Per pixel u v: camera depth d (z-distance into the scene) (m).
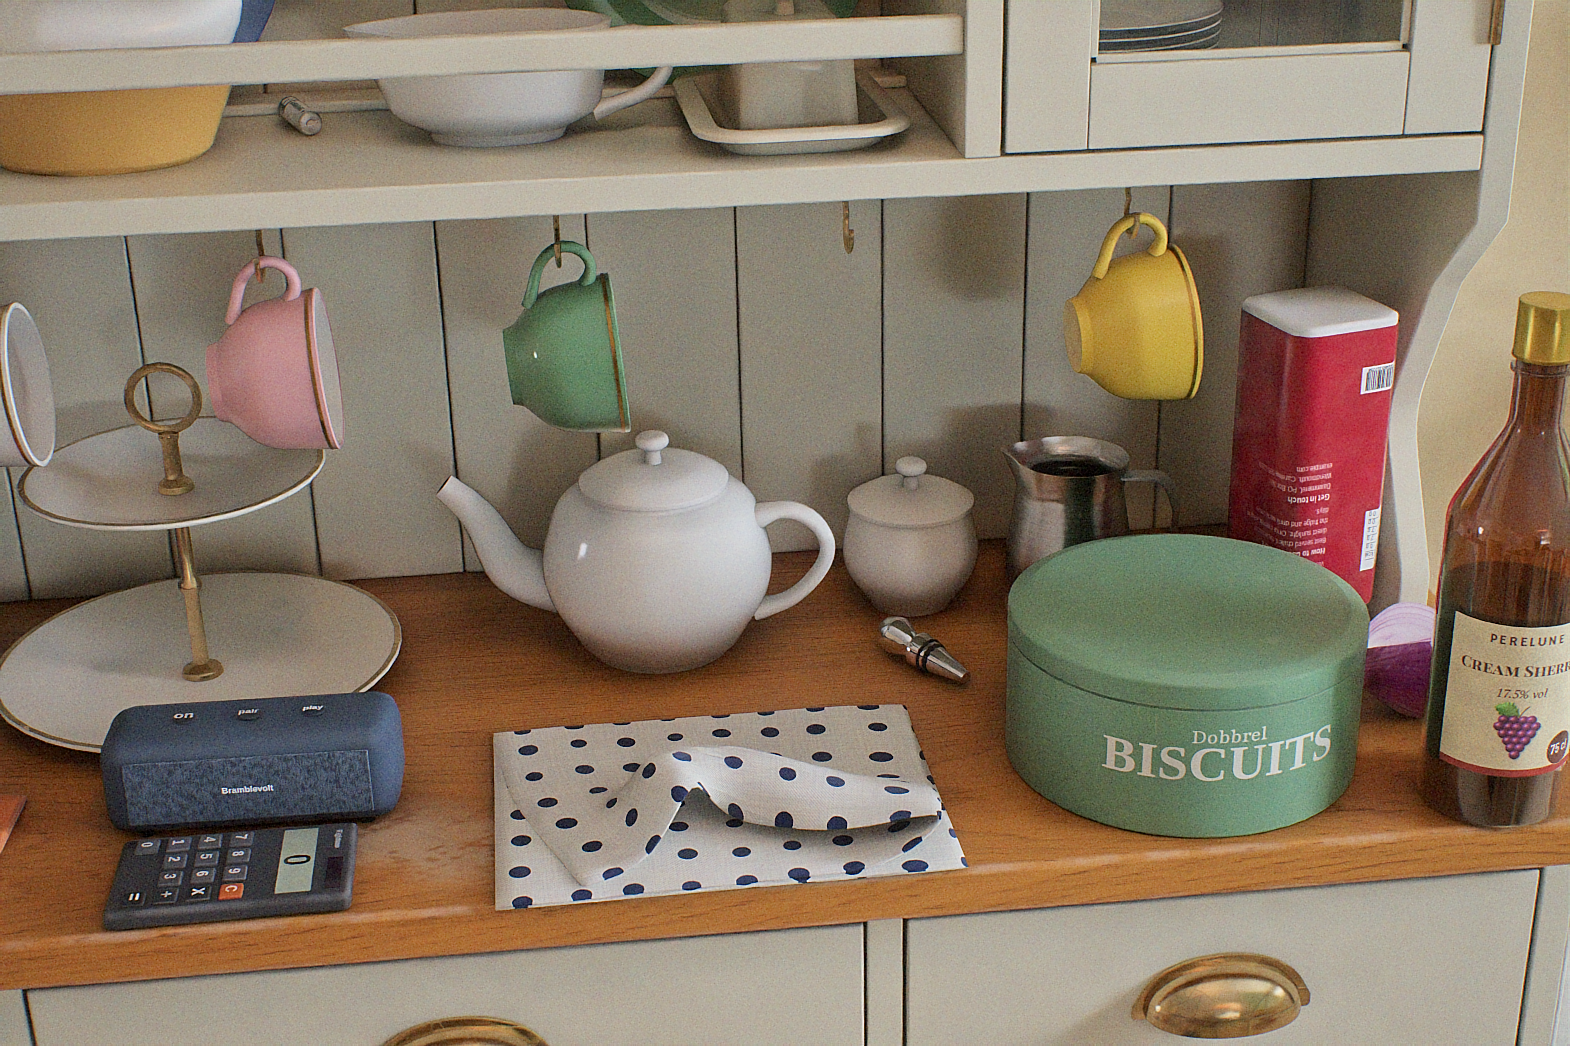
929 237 1.423
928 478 1.413
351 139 1.214
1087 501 1.345
